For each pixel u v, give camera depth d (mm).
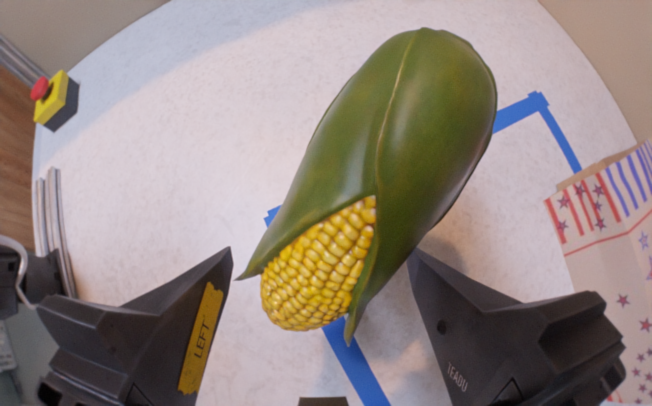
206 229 269
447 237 264
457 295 83
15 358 792
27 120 738
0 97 543
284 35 331
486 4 354
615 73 286
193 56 328
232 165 286
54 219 253
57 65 317
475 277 253
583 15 291
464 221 267
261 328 244
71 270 255
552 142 289
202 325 88
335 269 91
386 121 79
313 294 95
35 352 843
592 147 288
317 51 322
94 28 316
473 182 277
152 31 350
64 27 268
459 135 83
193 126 299
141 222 271
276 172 283
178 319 74
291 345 240
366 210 84
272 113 300
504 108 300
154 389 55
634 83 254
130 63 334
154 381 57
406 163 80
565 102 306
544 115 299
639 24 189
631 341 155
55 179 278
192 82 316
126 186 282
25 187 682
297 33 331
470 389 69
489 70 94
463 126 82
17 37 202
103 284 252
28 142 736
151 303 70
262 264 105
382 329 243
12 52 208
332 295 95
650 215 170
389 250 89
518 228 263
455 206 271
